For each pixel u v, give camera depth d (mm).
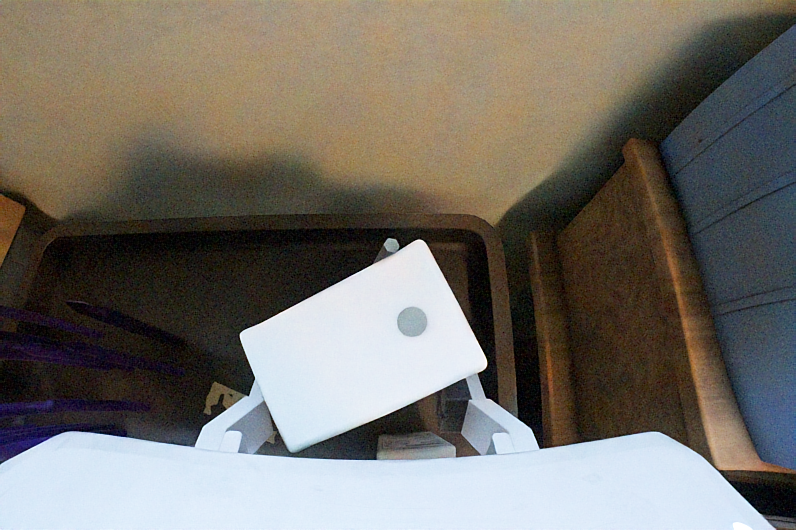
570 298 386
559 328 388
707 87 235
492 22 205
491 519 74
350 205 431
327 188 396
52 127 272
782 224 160
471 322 301
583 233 357
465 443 267
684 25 193
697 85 234
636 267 267
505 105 277
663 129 283
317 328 102
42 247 292
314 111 286
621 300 288
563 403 359
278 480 83
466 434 128
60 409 179
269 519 73
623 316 284
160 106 264
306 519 74
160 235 302
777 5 186
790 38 161
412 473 87
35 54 209
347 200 420
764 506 290
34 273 282
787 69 160
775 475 311
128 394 275
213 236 307
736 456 171
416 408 277
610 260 307
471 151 335
